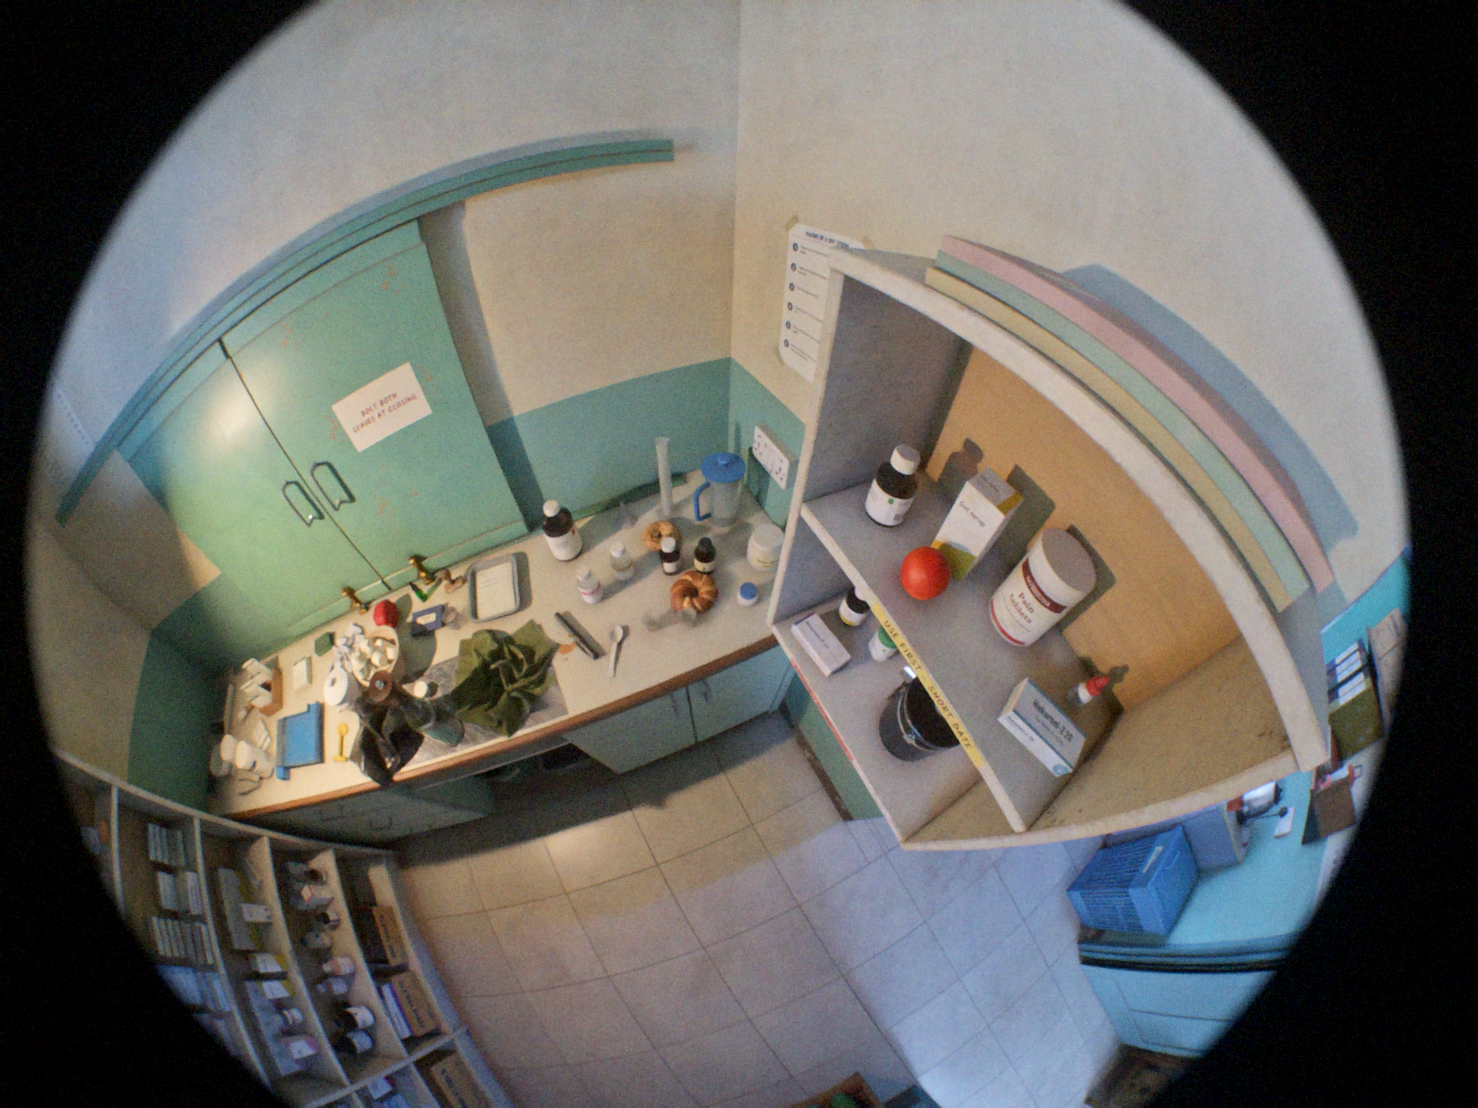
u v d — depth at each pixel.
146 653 0.343
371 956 0.685
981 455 0.441
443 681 0.818
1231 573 0.084
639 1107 0.540
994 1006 0.735
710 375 1.001
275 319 0.331
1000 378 0.368
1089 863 1.061
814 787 1.499
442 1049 0.505
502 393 0.777
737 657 0.893
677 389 0.992
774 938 1.113
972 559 0.401
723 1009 0.910
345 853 0.883
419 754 0.705
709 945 1.098
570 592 0.979
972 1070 0.510
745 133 0.496
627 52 0.301
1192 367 0.153
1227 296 0.087
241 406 0.379
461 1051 0.530
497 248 0.535
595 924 1.123
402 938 0.818
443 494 0.840
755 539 0.973
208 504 0.418
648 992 0.949
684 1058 0.744
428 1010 0.612
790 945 1.091
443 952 0.907
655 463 1.149
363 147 0.234
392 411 0.628
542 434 0.909
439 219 0.430
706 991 0.964
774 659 1.120
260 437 0.450
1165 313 0.155
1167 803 0.120
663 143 0.463
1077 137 0.119
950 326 0.209
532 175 0.425
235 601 0.624
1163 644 0.248
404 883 1.069
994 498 0.355
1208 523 0.095
